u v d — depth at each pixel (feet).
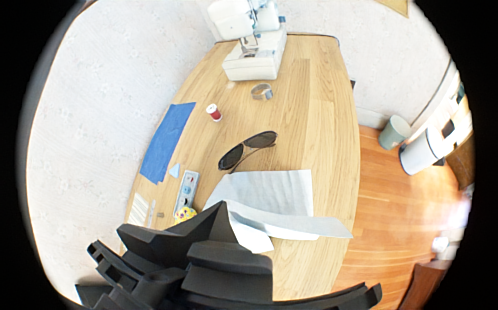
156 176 1.329
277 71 1.277
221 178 1.099
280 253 0.780
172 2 1.066
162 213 1.126
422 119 1.482
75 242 0.579
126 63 1.035
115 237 1.211
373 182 2.556
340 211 0.758
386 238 1.910
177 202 1.110
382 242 1.924
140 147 1.585
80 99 0.651
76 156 0.739
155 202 1.222
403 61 0.954
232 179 1.038
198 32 1.859
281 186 0.940
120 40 0.795
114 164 1.245
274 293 0.670
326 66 1.222
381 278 1.482
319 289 0.591
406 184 2.093
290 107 1.151
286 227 0.330
